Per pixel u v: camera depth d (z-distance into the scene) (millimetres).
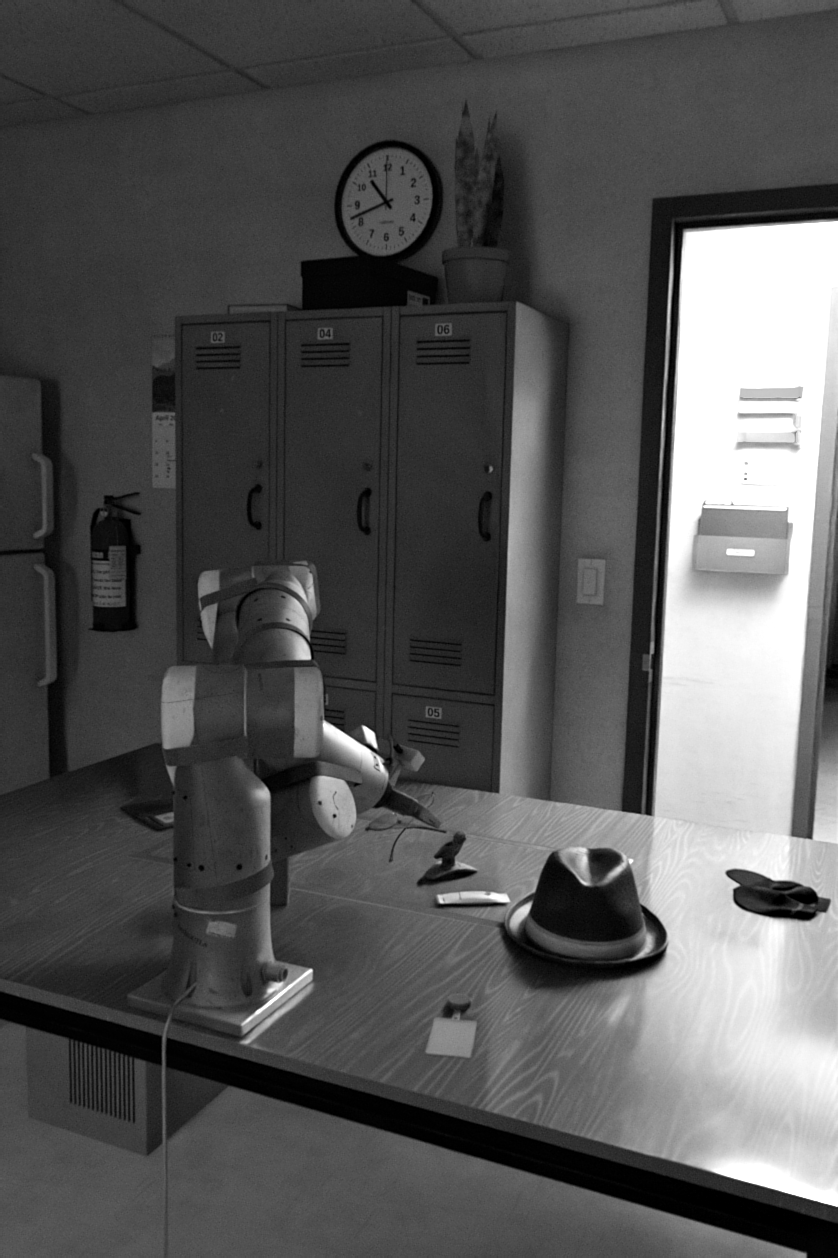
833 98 2440
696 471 3997
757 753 4019
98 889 1835
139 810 2241
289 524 2692
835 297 3729
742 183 2538
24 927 1678
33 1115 2049
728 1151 1161
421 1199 1852
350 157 2936
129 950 1608
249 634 1537
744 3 2385
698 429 3977
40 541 3345
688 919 1769
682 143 2583
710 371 3937
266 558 2730
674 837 2170
